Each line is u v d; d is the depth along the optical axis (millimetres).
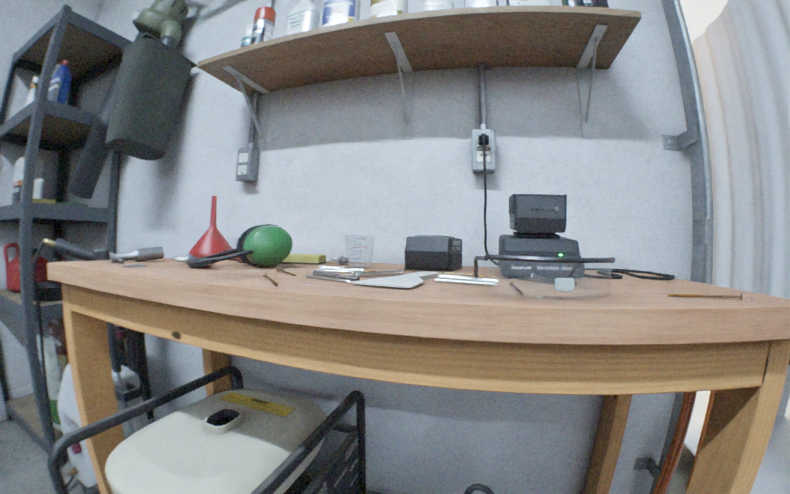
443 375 337
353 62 827
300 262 771
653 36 707
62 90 909
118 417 525
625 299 306
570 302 297
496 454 828
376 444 913
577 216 780
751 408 255
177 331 428
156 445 487
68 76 921
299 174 963
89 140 989
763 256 561
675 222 713
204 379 785
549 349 311
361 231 916
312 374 959
